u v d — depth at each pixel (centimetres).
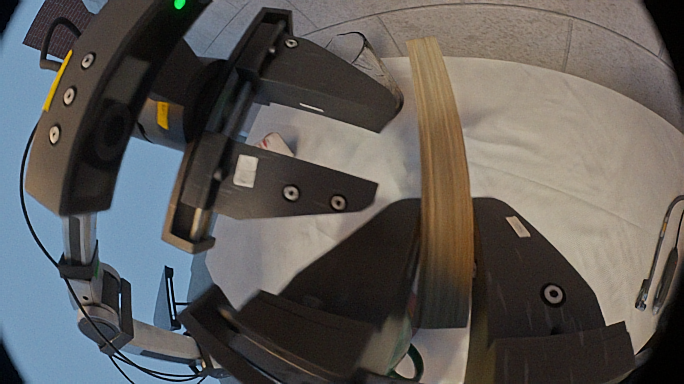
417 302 7.7
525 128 21.7
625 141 9.2
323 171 9.3
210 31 66.1
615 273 8.4
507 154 23.2
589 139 14.3
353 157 40.7
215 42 76.1
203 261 255.5
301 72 9.7
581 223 14.2
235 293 55.7
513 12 18.6
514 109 23.1
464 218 7.6
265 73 9.5
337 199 9.2
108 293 14.2
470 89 28.4
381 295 5.0
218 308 6.1
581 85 14.9
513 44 24.8
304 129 53.1
